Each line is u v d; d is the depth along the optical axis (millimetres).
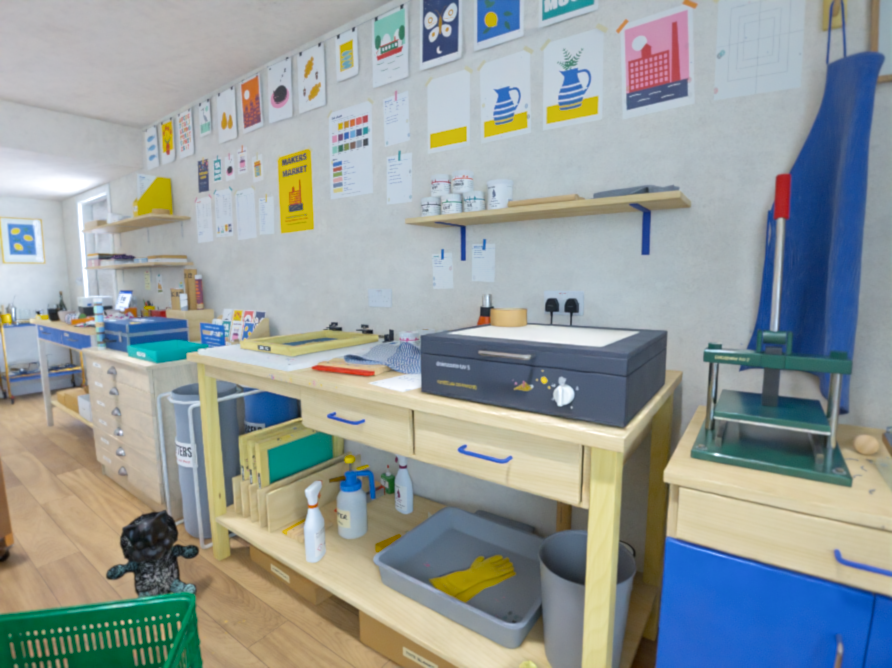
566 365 913
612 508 875
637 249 1447
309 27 2119
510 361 987
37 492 2474
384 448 1214
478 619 1227
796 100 1169
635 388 911
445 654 1174
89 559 1877
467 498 1946
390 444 1199
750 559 842
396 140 1983
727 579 855
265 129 2531
